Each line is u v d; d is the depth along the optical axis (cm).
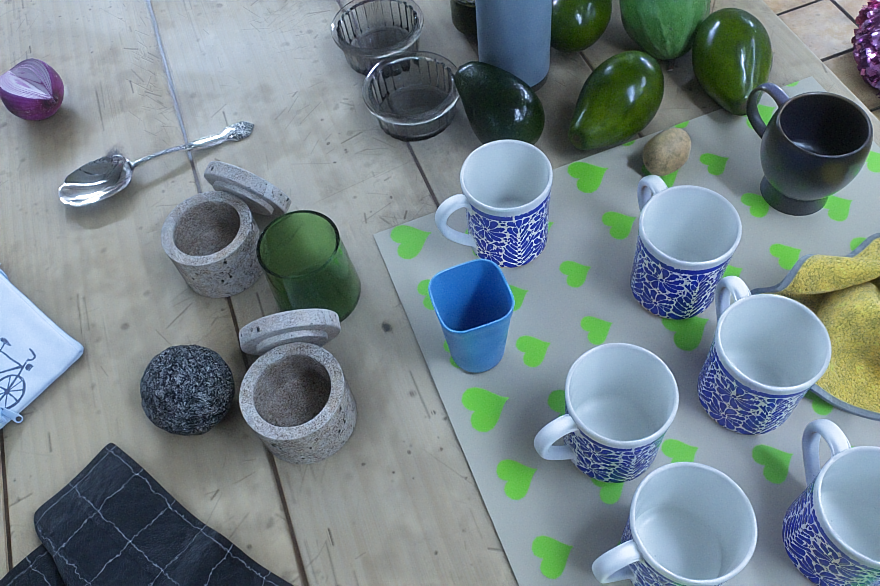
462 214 81.3
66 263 83.3
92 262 83.1
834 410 66.6
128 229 85.0
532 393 70.1
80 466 70.9
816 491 53.9
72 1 107.2
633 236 77.8
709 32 82.6
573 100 88.7
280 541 65.6
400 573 63.3
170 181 88.1
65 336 77.3
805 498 56.7
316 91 93.5
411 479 67.3
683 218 71.7
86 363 76.6
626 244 77.4
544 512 64.4
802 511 56.9
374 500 66.7
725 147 82.6
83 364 76.5
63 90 94.0
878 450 54.9
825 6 215.2
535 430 68.2
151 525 66.1
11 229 86.6
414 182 84.6
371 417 70.7
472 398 70.4
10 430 73.5
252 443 70.5
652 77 79.5
